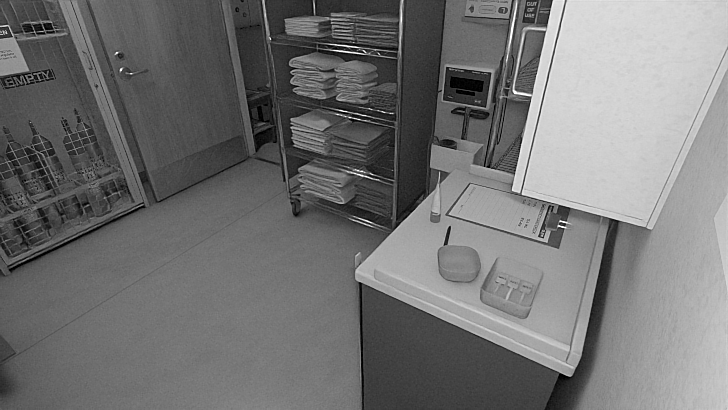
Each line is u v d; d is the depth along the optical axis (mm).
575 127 603
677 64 504
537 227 1111
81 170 2604
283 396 1726
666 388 328
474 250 963
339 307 2166
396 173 2197
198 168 3341
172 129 3042
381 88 2178
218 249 2611
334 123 2507
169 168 3112
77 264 2494
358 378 1798
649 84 529
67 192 2621
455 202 1230
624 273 729
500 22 1985
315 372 1826
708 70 490
